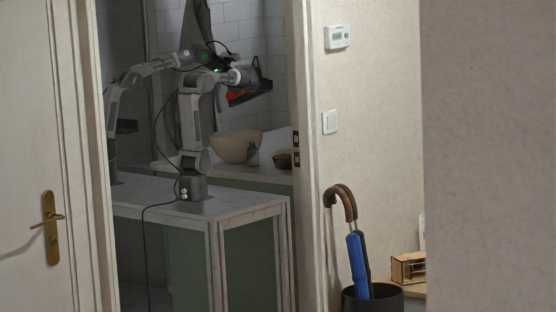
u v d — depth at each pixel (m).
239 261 4.517
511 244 1.772
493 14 1.713
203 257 4.609
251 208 3.990
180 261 4.677
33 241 3.255
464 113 1.770
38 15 3.196
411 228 4.752
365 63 4.398
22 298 3.244
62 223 3.330
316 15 4.142
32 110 3.210
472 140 1.771
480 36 1.731
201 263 4.621
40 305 3.296
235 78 4.194
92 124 3.358
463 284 1.829
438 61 1.775
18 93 3.168
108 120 4.355
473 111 1.761
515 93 1.719
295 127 4.196
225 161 4.622
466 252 1.815
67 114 3.299
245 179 4.416
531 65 1.698
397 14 4.532
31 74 3.196
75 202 3.352
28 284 3.255
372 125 4.471
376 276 4.588
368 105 4.439
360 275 4.220
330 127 4.246
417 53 4.667
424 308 4.387
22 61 3.169
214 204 4.045
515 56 1.708
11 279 3.208
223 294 3.945
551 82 1.687
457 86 1.767
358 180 4.433
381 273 4.613
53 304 3.332
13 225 3.196
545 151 1.713
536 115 1.709
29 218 3.237
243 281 4.526
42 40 3.214
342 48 4.278
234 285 4.554
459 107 1.772
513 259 1.775
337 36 4.204
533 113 1.711
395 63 4.553
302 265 4.301
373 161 4.499
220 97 6.024
